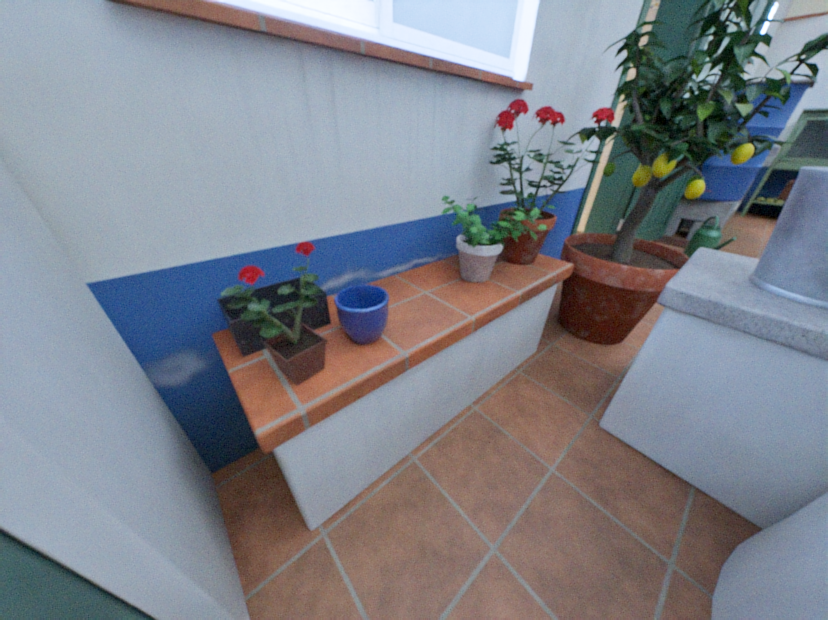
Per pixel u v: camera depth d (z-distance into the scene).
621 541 0.715
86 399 0.335
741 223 3.683
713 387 0.720
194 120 0.505
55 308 0.357
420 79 0.751
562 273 1.048
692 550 0.703
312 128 0.632
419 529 0.724
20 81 0.381
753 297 0.656
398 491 0.800
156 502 0.397
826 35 0.803
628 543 0.711
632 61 0.972
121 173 0.474
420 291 0.870
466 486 0.817
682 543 0.714
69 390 0.310
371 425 0.687
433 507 0.768
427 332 0.690
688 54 1.914
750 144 0.937
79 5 0.387
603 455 0.909
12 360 0.246
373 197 0.803
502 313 0.847
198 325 0.644
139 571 0.336
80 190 0.453
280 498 0.777
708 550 0.704
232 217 0.602
